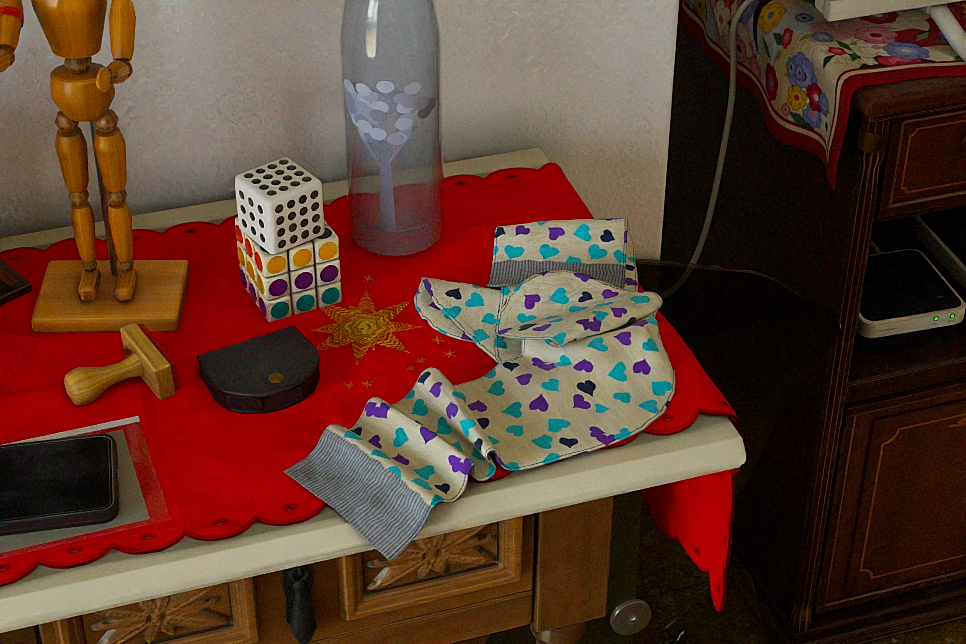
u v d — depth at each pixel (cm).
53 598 102.0
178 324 121.3
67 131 115.3
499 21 135.8
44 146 129.6
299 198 118.0
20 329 121.6
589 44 139.6
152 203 135.2
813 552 190.5
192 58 129.4
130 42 109.6
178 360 118.9
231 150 134.7
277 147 135.9
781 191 181.3
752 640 208.1
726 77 189.0
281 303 121.9
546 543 120.7
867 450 185.4
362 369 118.2
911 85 158.5
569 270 126.7
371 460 108.6
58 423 113.6
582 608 125.6
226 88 131.6
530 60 138.7
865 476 187.2
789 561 196.9
